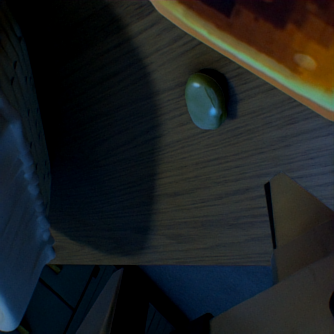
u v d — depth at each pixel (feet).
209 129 0.844
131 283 0.504
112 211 1.238
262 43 0.571
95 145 1.057
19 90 0.861
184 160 0.941
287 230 0.381
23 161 0.856
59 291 7.545
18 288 1.016
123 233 1.298
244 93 0.748
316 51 0.545
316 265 0.285
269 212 0.433
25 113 0.909
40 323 7.312
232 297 7.833
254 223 0.976
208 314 0.315
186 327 0.310
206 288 8.059
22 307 1.070
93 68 0.879
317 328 0.253
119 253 1.403
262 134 0.791
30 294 1.103
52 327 7.424
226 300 8.014
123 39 0.791
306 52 0.551
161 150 0.954
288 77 0.587
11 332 7.033
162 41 0.754
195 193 1.002
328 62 0.547
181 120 0.863
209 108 0.749
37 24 0.868
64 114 1.030
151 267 8.525
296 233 0.370
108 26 0.787
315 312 0.261
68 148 1.122
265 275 6.858
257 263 1.078
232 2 0.552
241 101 0.762
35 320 7.268
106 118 0.968
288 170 0.821
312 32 0.531
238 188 0.921
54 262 1.734
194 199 1.020
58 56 0.903
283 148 0.790
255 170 0.861
